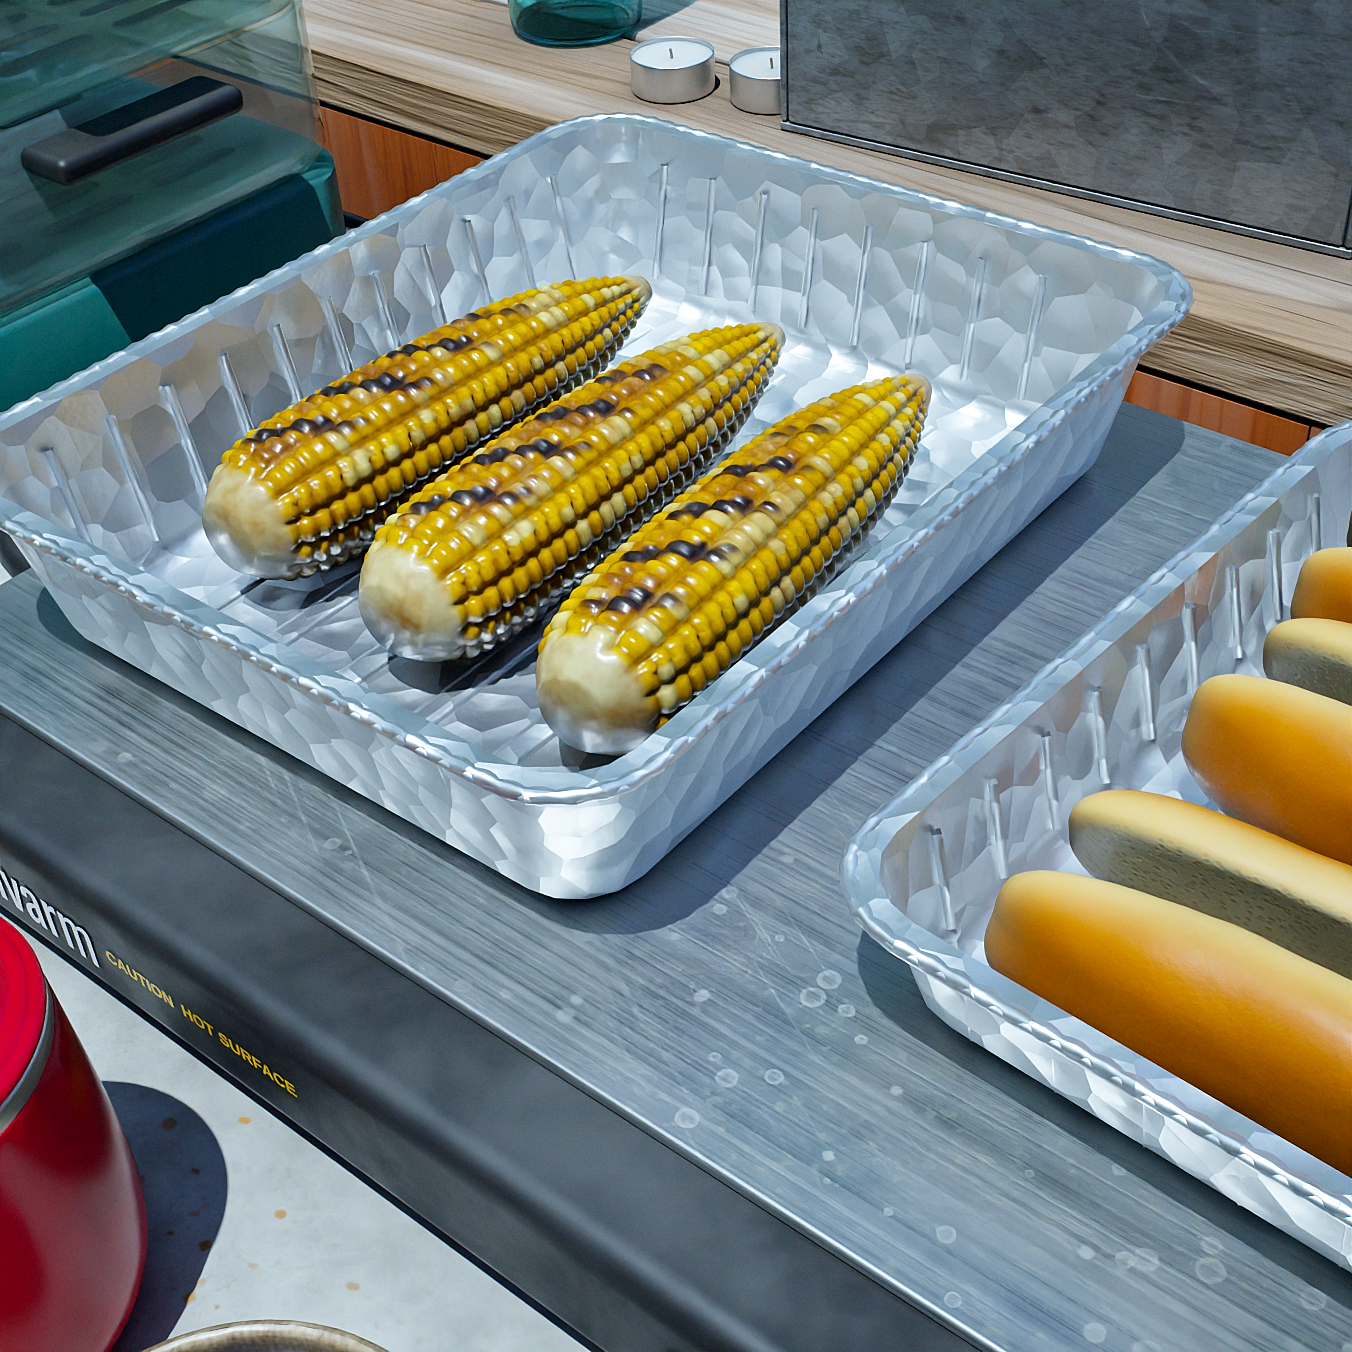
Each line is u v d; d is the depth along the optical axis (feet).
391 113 2.997
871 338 2.150
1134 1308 1.230
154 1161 1.597
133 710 1.752
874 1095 1.372
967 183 2.539
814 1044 1.411
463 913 1.532
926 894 1.442
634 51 2.829
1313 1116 1.221
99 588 1.681
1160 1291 1.238
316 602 1.866
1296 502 1.730
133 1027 1.713
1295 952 1.363
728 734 1.515
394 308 2.097
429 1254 1.515
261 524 1.777
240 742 1.709
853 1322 1.246
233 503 1.778
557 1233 1.323
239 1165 1.590
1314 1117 1.221
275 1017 1.479
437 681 1.762
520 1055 1.432
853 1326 1.243
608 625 1.567
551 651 1.581
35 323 2.203
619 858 1.478
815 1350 1.231
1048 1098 1.363
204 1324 1.475
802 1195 1.308
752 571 1.647
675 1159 1.352
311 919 1.552
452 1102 1.401
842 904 1.520
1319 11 2.180
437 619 1.671
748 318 2.244
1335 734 1.425
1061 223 2.436
